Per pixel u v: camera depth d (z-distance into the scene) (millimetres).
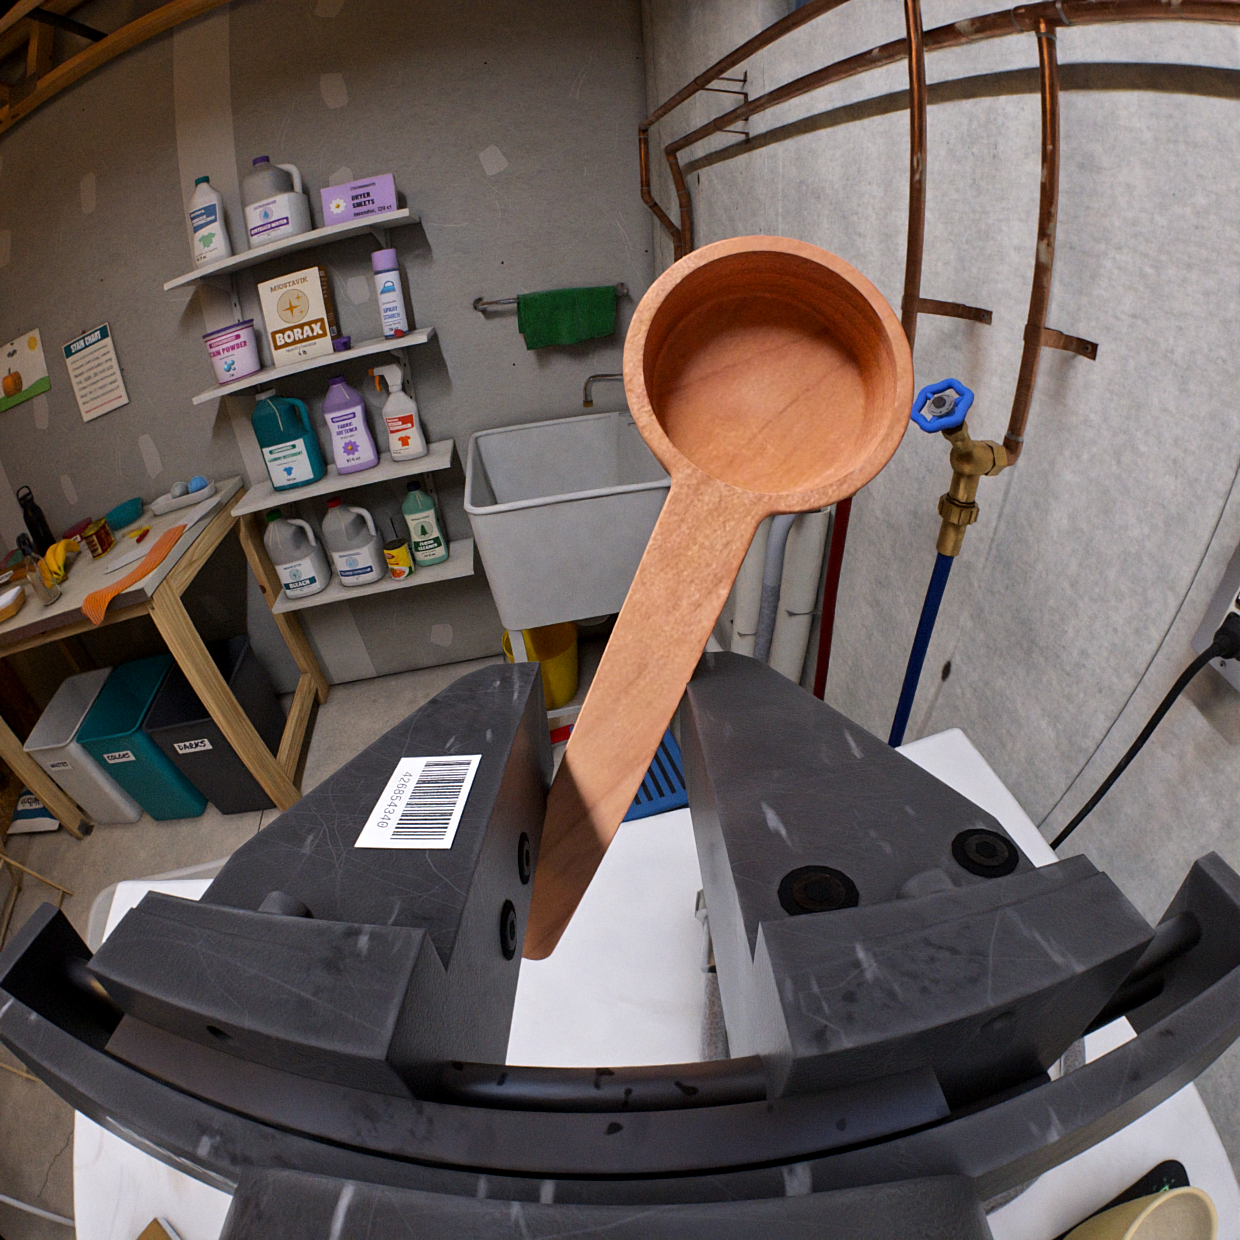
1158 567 307
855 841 56
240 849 56
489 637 2007
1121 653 356
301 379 1314
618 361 1528
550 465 1640
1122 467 323
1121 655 356
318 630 1806
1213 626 235
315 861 56
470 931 51
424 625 1908
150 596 928
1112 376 307
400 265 1212
